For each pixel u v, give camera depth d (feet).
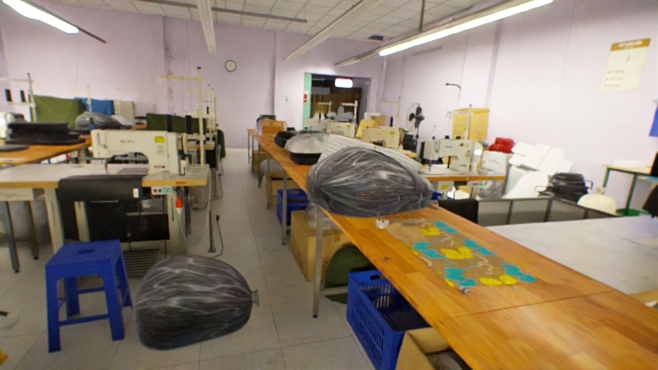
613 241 4.397
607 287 3.142
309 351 5.562
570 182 13.140
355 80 55.450
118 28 26.549
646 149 12.673
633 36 13.001
